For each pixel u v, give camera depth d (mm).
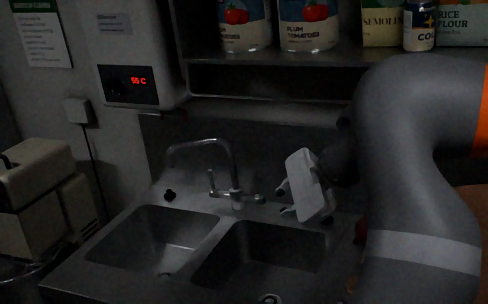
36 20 1895
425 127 646
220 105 1727
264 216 1722
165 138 1878
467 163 1446
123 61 1531
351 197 1652
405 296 597
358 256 1483
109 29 1500
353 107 696
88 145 2054
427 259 599
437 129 649
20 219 1751
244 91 1663
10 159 1807
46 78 2019
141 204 1887
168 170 1943
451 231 607
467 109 640
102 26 1506
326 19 1268
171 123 1835
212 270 1601
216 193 1787
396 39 1232
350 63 1186
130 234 1847
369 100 667
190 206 1834
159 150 1917
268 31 1372
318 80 1537
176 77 1542
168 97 1530
